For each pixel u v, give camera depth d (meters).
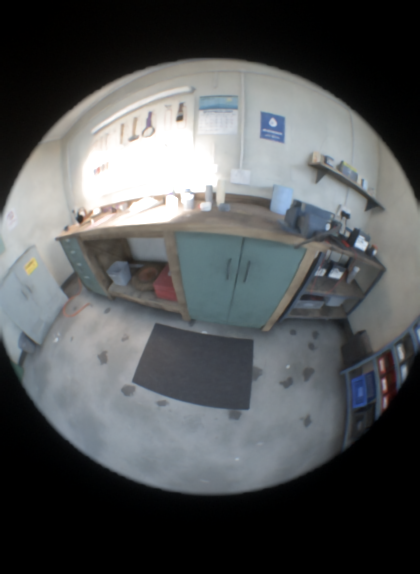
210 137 0.629
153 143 0.646
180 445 0.344
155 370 0.786
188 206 0.681
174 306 1.063
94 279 1.059
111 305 1.210
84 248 0.795
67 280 1.361
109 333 0.959
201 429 0.467
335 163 0.480
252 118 0.454
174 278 0.807
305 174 0.668
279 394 0.636
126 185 0.916
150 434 0.375
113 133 0.492
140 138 0.596
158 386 0.691
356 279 0.901
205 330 1.090
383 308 0.454
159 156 0.736
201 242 0.613
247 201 0.936
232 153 0.705
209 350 0.948
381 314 0.465
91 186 0.911
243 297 0.816
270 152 0.635
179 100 0.346
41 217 0.617
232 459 0.250
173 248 0.660
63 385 0.370
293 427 0.384
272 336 1.030
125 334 0.985
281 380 0.721
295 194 0.810
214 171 0.807
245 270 0.677
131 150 0.670
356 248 0.586
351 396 0.329
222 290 0.805
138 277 1.196
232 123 0.516
